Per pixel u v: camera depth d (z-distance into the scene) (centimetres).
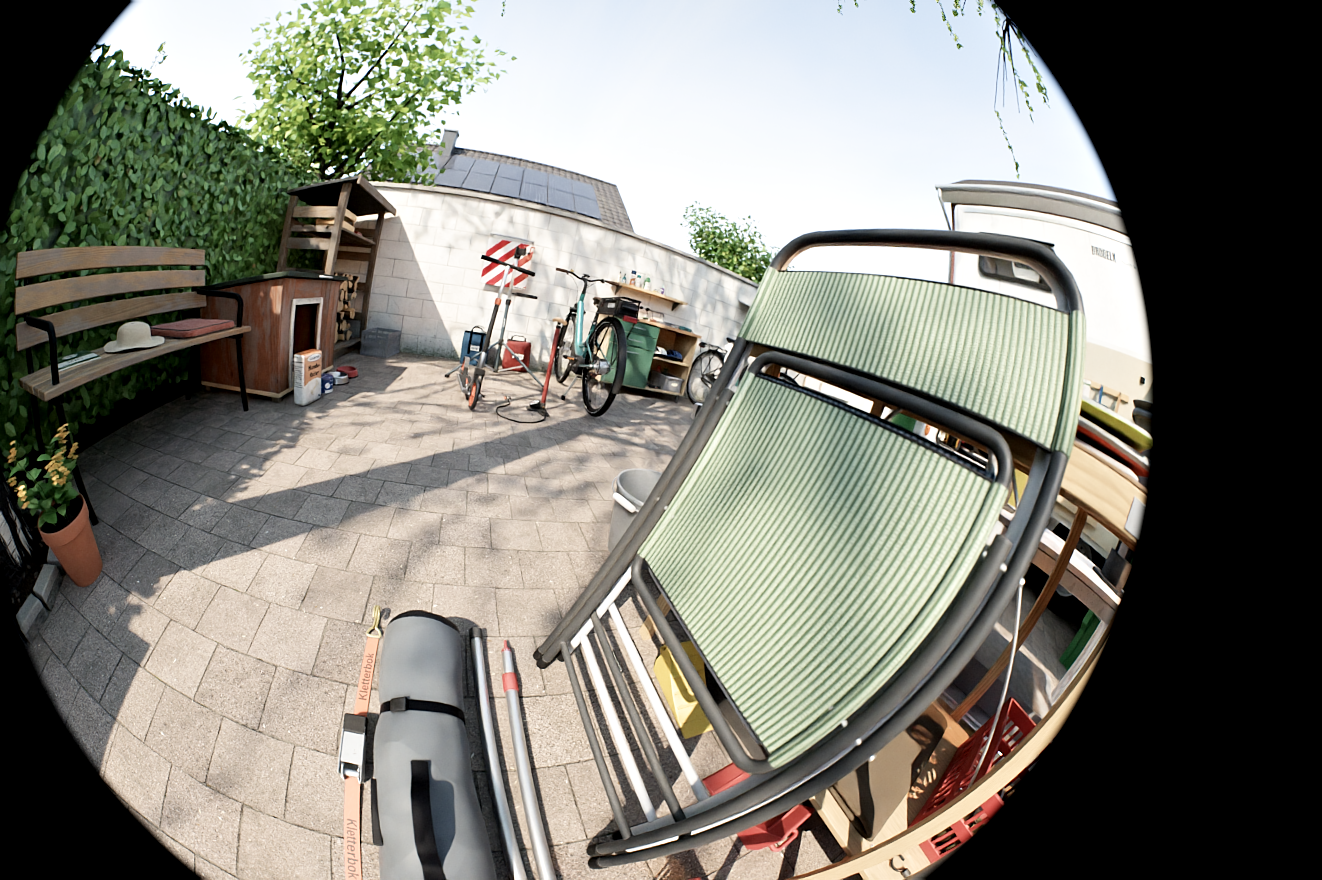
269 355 138.4
